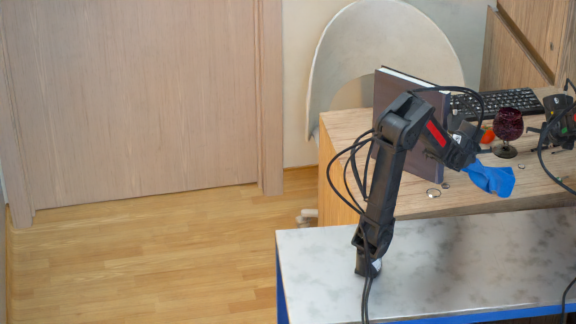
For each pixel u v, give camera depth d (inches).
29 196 154.05
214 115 154.03
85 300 142.12
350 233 105.28
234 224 154.90
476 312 96.76
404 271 100.75
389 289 98.78
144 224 154.95
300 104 152.30
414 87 109.26
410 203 111.34
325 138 123.38
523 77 139.39
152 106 151.01
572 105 100.53
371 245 99.76
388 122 93.62
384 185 95.66
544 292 98.09
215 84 151.06
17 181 149.37
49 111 147.96
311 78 138.54
